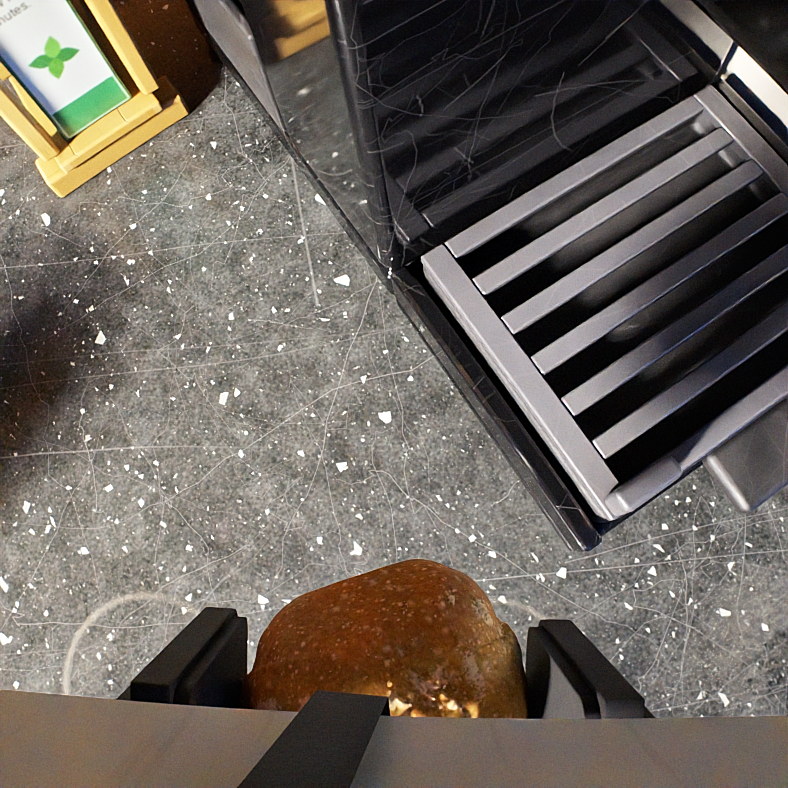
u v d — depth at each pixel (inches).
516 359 8.19
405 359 9.74
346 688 3.67
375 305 9.97
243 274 10.26
